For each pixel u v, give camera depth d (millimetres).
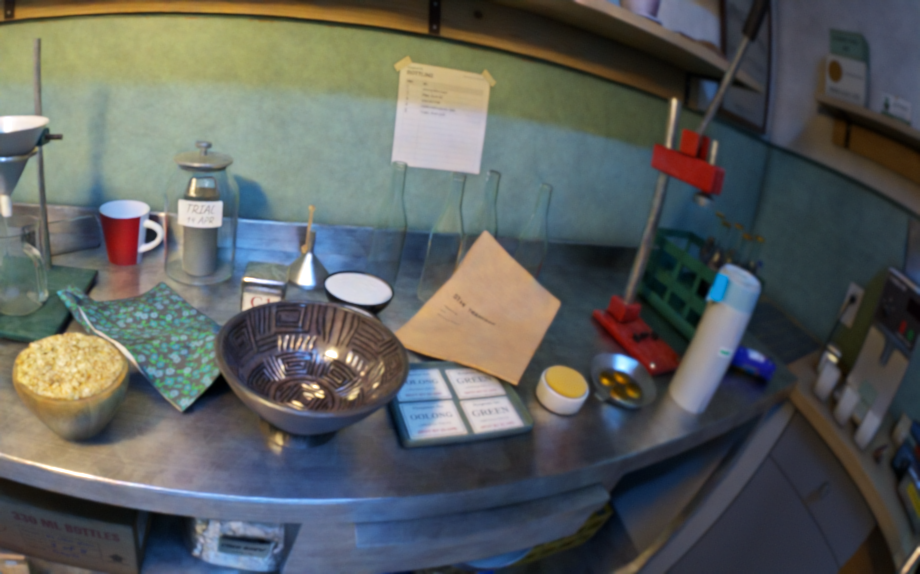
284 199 900
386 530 365
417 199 861
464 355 545
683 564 380
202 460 422
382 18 746
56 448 424
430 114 802
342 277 716
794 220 464
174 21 816
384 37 771
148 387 530
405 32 761
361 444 434
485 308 660
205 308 709
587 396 436
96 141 912
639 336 498
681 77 626
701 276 470
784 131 497
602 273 785
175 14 811
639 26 460
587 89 718
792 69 413
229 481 395
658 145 487
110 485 392
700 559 330
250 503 377
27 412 470
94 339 477
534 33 696
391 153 840
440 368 541
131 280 787
